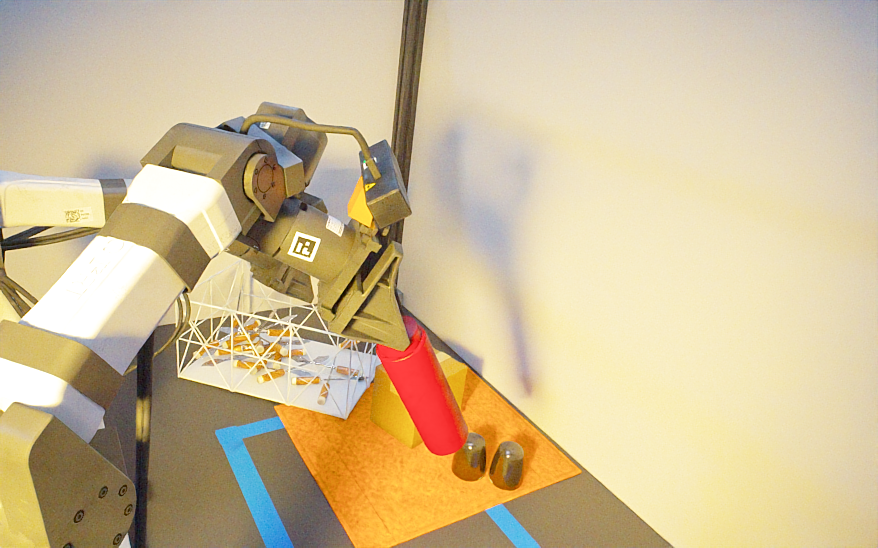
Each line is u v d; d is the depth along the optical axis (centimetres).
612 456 107.8
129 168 125.3
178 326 90.6
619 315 103.1
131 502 39.5
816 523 79.3
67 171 119.7
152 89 122.0
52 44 110.7
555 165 111.9
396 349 60.4
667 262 94.2
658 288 96.0
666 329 95.6
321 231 53.9
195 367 126.5
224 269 131.8
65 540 34.6
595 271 106.5
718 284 87.5
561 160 110.6
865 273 71.6
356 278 55.8
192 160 44.6
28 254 121.7
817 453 78.3
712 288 88.3
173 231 40.5
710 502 92.3
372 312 57.4
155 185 42.5
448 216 143.0
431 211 149.0
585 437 112.9
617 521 102.5
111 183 77.4
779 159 78.6
